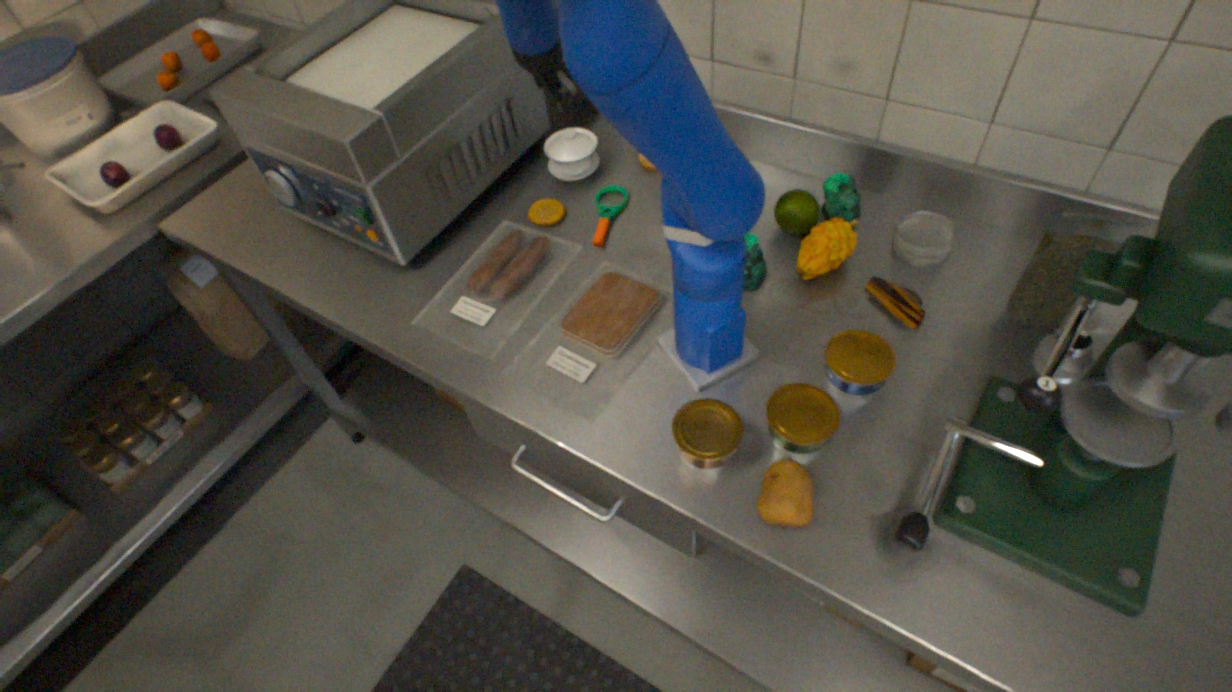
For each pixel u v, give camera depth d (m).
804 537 0.812
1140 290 0.533
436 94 1.070
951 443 0.791
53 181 1.418
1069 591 0.741
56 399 2.000
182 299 1.863
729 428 0.867
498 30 1.131
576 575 1.695
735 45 1.136
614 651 1.575
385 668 1.613
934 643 0.726
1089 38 0.851
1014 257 1.038
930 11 0.932
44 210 1.427
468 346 1.059
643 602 1.438
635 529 1.540
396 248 1.127
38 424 1.945
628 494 0.949
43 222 1.401
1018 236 1.063
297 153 1.076
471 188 1.225
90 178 1.475
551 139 1.263
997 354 0.936
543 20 0.821
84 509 1.749
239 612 1.740
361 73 1.153
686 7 1.137
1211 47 0.793
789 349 0.983
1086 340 0.622
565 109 1.023
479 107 1.163
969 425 0.876
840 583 0.775
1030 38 0.887
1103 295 0.566
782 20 1.059
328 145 0.997
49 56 1.492
